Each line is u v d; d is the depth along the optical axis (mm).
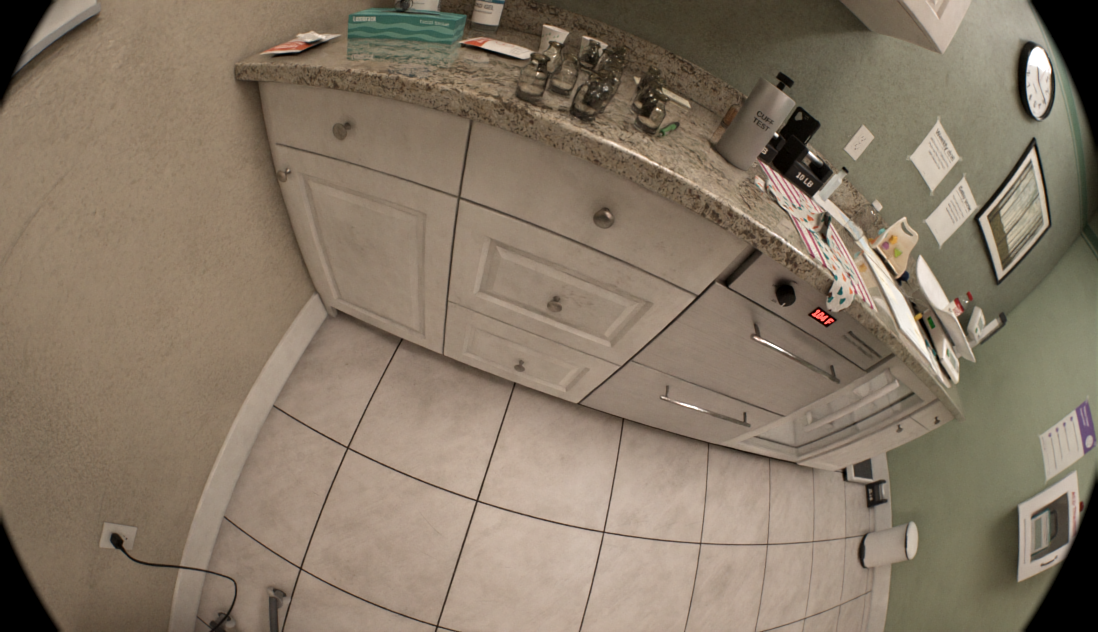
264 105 419
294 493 701
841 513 1147
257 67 307
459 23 457
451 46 457
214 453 547
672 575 859
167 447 370
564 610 733
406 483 842
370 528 732
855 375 584
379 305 855
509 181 467
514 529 855
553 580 786
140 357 297
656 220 456
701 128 561
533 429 1056
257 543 564
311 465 768
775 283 475
